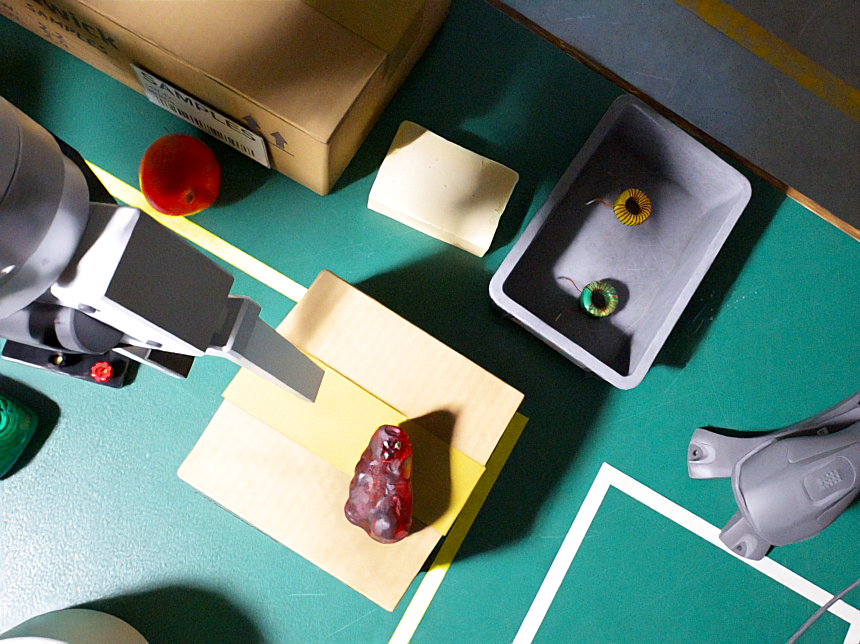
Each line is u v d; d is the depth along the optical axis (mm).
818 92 1725
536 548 683
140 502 622
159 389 640
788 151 1684
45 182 292
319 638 634
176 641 611
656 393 732
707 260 698
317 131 563
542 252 729
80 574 605
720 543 720
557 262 731
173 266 330
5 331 337
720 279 766
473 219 690
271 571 635
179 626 614
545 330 654
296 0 575
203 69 553
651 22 1665
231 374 654
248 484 533
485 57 752
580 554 691
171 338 335
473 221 690
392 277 697
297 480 539
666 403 732
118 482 621
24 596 594
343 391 554
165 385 641
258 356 387
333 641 636
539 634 672
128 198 659
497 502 683
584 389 717
